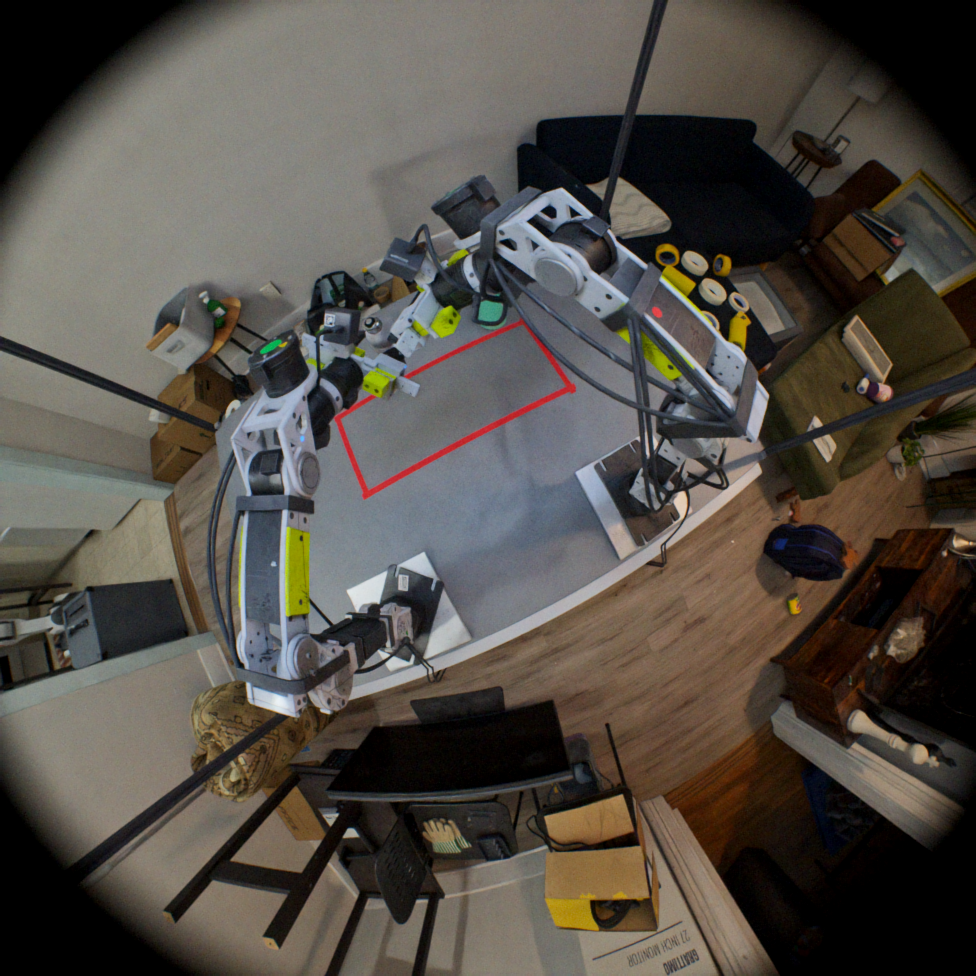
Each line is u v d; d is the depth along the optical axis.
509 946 0.637
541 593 0.685
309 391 0.313
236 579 1.452
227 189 0.690
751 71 0.775
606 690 1.282
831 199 0.982
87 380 0.358
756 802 1.050
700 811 1.085
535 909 0.771
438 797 0.709
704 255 1.118
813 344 1.131
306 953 0.587
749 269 1.248
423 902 0.932
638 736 1.222
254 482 0.272
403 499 0.731
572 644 1.330
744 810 1.049
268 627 0.273
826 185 1.166
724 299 1.023
